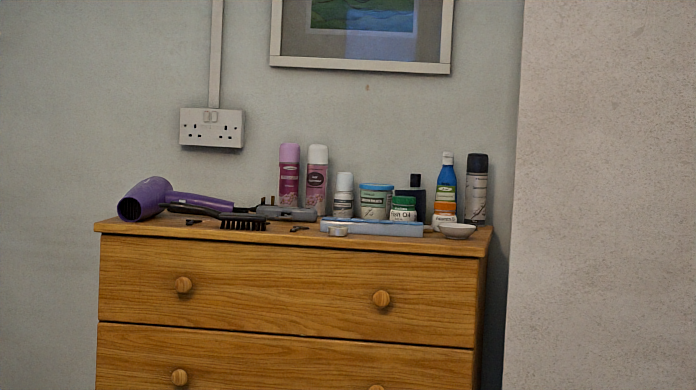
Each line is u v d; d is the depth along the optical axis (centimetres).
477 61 312.2
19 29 327.7
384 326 272.8
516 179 253.0
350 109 317.3
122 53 324.4
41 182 329.6
